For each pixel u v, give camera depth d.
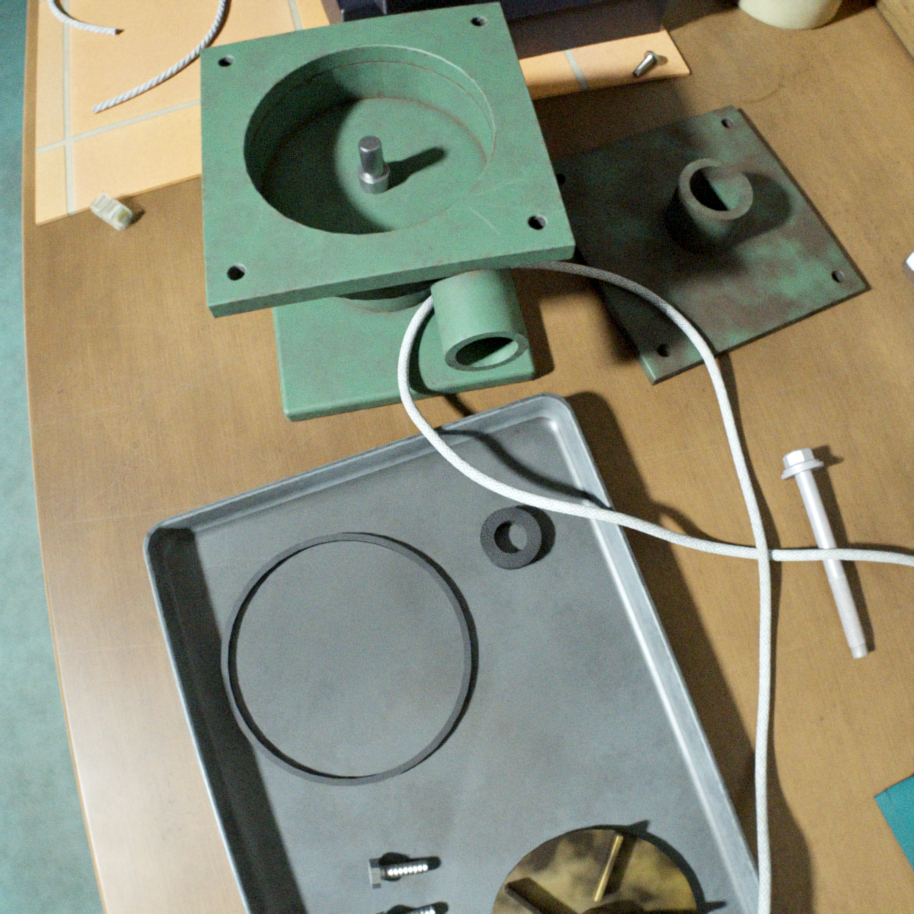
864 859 0.309
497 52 0.316
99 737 0.325
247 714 0.327
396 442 0.348
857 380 0.383
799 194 0.411
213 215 0.289
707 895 0.303
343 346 0.373
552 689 0.332
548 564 0.350
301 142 0.340
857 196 0.422
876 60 0.460
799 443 0.372
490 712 0.329
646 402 0.378
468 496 0.360
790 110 0.442
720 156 0.418
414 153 0.338
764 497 0.363
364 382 0.368
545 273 0.401
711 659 0.339
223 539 0.352
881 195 0.422
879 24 0.472
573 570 0.349
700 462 0.369
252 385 0.380
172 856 0.309
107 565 0.351
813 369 0.385
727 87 0.446
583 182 0.410
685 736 0.323
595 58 0.447
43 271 0.402
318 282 0.279
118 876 0.306
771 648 0.340
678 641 0.342
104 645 0.339
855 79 0.453
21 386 1.358
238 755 0.322
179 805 0.317
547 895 0.300
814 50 0.460
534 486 0.361
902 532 0.358
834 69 0.455
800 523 0.359
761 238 0.401
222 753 0.321
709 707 0.332
